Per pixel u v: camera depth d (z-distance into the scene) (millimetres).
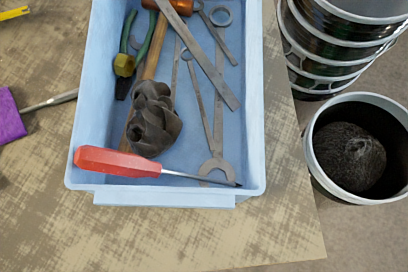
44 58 617
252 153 469
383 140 1149
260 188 409
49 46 625
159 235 524
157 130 513
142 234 524
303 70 999
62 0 657
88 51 464
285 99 601
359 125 1194
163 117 537
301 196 547
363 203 964
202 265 511
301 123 1448
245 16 606
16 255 512
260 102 445
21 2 653
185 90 599
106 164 408
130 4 654
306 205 542
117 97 581
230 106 578
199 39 633
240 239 524
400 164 1076
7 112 573
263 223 532
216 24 630
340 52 862
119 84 588
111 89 568
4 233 521
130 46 625
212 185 546
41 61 615
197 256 515
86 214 532
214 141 563
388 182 1101
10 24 637
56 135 572
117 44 599
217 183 514
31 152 562
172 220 531
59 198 539
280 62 624
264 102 598
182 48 626
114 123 577
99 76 505
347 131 1061
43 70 609
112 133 571
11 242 518
